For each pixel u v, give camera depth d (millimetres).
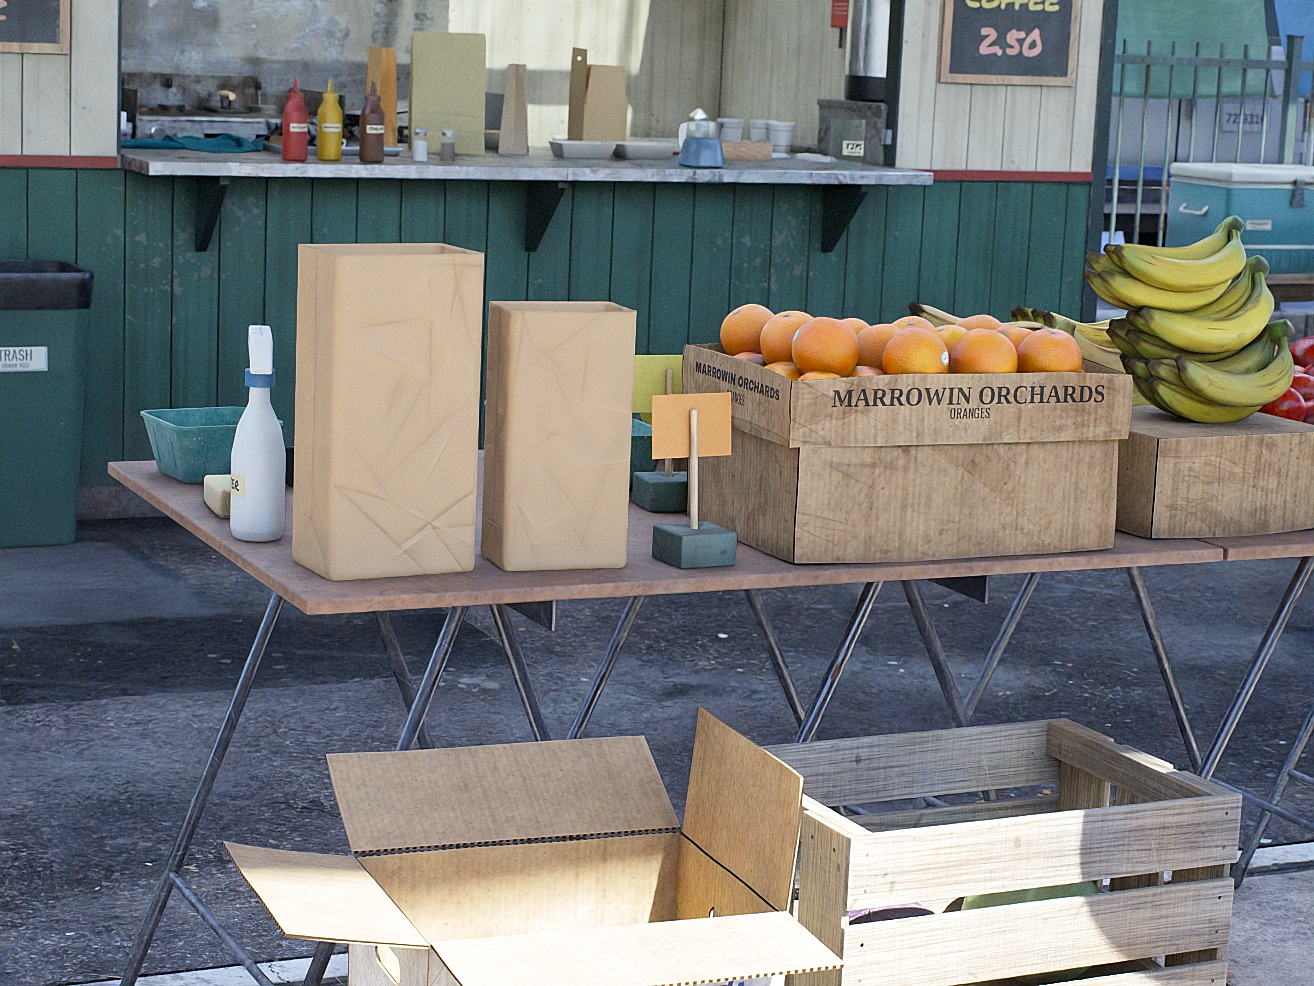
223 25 9251
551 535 2913
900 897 2663
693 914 2818
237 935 3896
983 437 3051
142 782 4618
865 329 3106
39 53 6564
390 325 2799
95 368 6778
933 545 3061
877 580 3011
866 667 5650
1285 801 4807
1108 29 7863
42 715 5008
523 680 3114
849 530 3011
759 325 3167
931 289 7776
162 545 6562
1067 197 7918
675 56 9994
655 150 7457
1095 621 6182
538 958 2452
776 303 7569
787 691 3906
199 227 6790
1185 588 6589
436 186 7077
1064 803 3112
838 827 2660
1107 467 3138
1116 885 3027
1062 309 7980
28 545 6471
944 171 7716
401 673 3638
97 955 3791
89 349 6763
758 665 5629
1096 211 7959
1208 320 3318
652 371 3296
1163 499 3228
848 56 7881
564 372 2884
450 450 2858
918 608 3328
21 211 6629
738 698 5354
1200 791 2849
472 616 5958
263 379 2981
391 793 2801
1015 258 7878
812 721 3264
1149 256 3265
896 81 7611
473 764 2859
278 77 9339
